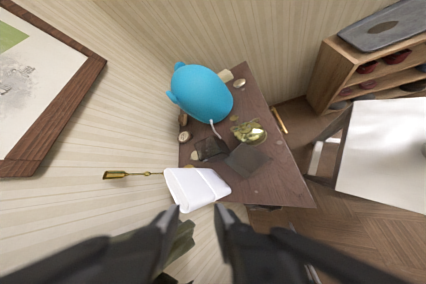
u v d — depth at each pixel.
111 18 0.438
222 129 0.400
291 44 0.574
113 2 0.400
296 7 0.443
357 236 0.611
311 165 0.717
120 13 0.428
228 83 0.472
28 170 0.175
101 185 0.252
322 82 0.690
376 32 0.446
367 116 0.332
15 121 0.186
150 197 0.329
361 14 0.477
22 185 0.178
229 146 0.359
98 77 0.325
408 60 0.489
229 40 0.539
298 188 0.234
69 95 0.245
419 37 0.381
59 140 0.225
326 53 0.569
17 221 0.165
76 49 0.290
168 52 0.573
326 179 0.392
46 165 0.202
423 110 0.283
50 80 0.235
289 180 0.247
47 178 0.199
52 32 0.258
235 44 0.557
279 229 0.050
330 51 0.541
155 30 0.484
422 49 0.479
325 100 0.734
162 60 0.610
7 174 0.161
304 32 0.527
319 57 0.628
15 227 0.163
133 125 0.362
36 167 0.182
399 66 0.497
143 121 0.398
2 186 0.165
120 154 0.304
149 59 0.542
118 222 0.255
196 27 0.483
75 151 0.238
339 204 0.684
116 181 0.277
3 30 0.208
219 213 0.071
